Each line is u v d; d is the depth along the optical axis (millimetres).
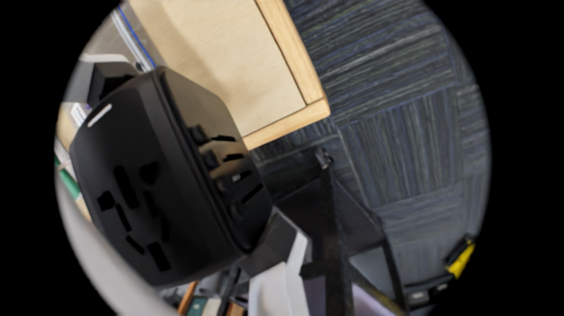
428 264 1438
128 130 50
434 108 843
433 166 995
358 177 1123
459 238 1234
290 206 1076
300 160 1134
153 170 55
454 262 1259
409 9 659
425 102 839
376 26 727
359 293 580
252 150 1158
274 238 59
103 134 52
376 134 970
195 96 65
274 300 50
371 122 943
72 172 185
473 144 879
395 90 843
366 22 727
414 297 1520
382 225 1175
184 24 103
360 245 1150
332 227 639
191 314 2428
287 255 58
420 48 729
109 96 51
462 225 1167
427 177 1037
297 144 1082
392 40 741
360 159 1060
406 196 1130
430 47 716
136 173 51
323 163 982
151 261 52
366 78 843
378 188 1137
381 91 859
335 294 455
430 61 745
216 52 109
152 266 52
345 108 933
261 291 56
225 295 758
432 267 1453
